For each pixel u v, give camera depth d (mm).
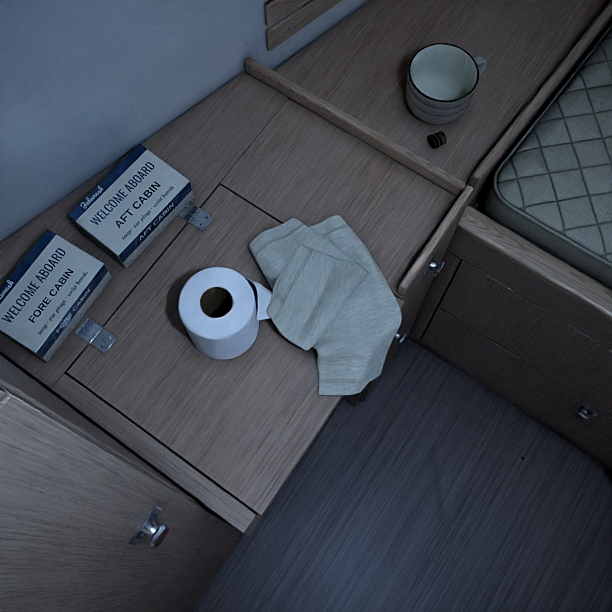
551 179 1117
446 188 1063
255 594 1583
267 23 1087
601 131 1146
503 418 1719
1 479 348
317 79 1193
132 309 1004
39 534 437
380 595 1583
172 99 1076
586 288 1119
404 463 1681
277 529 1630
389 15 1239
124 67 952
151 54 970
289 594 1583
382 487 1662
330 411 956
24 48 815
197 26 992
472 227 1155
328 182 1075
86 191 1068
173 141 1099
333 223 1029
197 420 951
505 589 1587
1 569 415
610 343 1181
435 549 1616
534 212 1106
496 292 1276
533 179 1117
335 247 1024
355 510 1645
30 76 852
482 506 1648
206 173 1079
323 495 1656
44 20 805
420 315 1575
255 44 1118
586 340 1221
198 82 1089
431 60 1152
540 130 1153
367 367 976
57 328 951
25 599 484
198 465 931
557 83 1161
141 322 998
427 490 1660
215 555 1308
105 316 1001
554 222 1099
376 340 981
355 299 1006
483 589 1587
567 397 1457
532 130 1159
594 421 1472
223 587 1588
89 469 451
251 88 1132
